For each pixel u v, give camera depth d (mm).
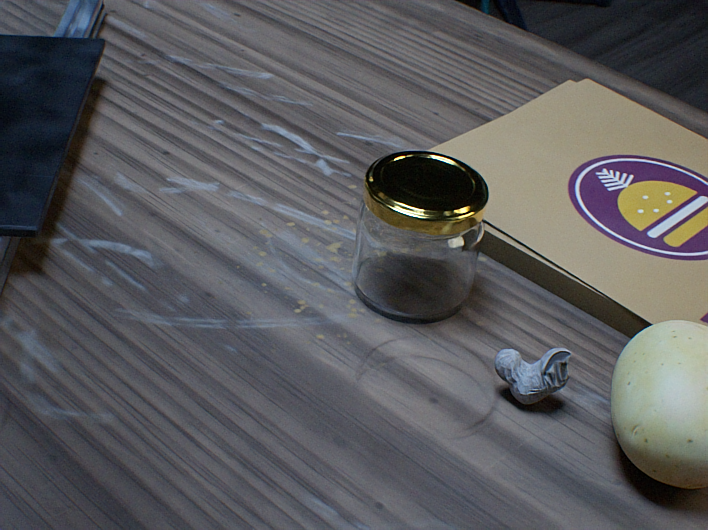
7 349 439
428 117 634
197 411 422
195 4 736
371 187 455
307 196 553
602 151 590
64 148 520
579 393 451
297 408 428
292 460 405
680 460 383
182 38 690
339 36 714
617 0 3276
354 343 464
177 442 407
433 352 464
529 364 439
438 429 426
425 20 749
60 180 544
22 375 427
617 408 404
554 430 431
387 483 401
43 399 418
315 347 459
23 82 570
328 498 392
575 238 518
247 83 647
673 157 593
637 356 407
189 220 526
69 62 593
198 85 640
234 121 608
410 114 635
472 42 727
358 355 458
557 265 499
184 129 596
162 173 558
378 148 599
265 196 549
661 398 385
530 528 388
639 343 413
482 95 664
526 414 438
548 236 517
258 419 421
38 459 392
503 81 683
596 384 456
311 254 513
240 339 459
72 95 563
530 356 467
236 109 620
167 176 556
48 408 414
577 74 703
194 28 704
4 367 430
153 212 529
